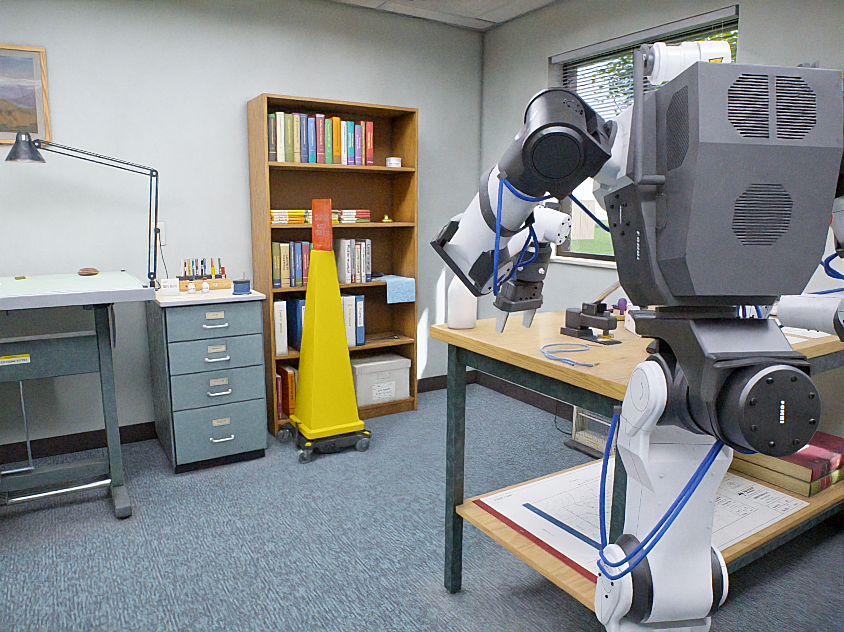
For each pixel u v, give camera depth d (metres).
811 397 0.715
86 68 2.857
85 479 2.776
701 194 0.739
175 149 3.129
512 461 3.042
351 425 3.119
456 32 3.903
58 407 3.019
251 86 3.282
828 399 2.364
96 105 2.905
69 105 2.845
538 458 3.080
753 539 1.698
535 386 1.539
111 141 2.966
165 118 3.080
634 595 0.960
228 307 2.817
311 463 3.002
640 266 0.875
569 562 1.591
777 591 1.965
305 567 2.116
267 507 2.547
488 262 1.006
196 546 2.237
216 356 2.821
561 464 3.006
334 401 3.084
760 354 0.763
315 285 3.003
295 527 2.388
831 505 1.936
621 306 1.917
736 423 0.722
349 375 3.119
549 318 1.963
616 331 1.755
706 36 2.709
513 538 1.717
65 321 2.979
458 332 1.728
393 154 3.752
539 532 1.745
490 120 4.025
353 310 3.481
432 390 4.233
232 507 2.542
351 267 3.452
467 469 2.946
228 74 3.209
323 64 3.475
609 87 3.200
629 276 0.920
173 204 3.166
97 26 2.852
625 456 1.011
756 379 0.714
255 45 3.258
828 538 2.287
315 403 3.033
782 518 1.810
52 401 3.000
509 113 3.857
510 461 3.042
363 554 2.203
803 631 1.765
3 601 1.876
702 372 0.782
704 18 2.672
